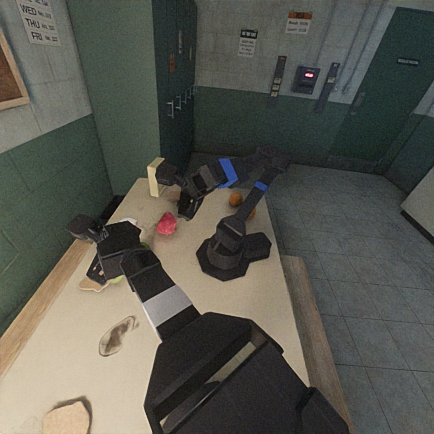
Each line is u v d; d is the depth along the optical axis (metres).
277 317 0.597
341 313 1.365
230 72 2.612
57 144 0.997
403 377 1.079
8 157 0.753
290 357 0.513
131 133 1.322
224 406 0.114
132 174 1.531
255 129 3.067
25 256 0.881
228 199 1.070
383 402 0.987
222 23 2.291
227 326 0.163
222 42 2.410
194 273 0.700
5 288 0.796
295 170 3.154
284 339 0.548
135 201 0.996
